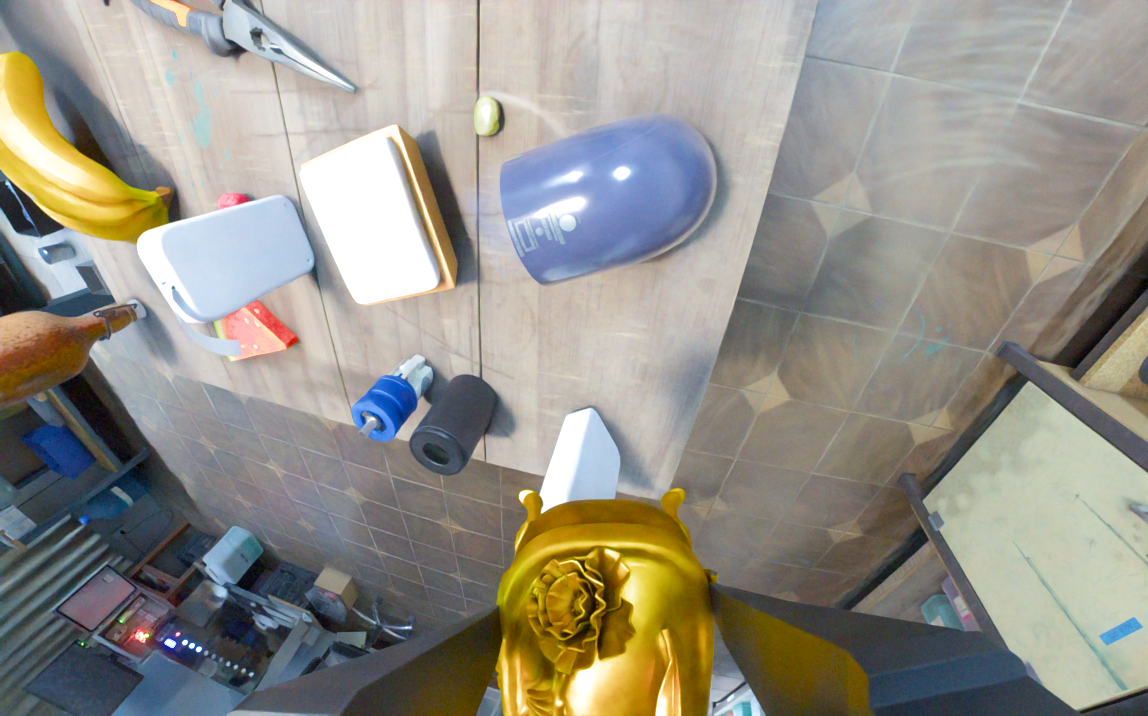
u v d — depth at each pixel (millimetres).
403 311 376
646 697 115
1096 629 608
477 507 1842
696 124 243
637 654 116
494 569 2154
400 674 79
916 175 791
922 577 1205
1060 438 749
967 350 968
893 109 738
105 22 274
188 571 2828
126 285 454
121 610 2547
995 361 963
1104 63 600
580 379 374
